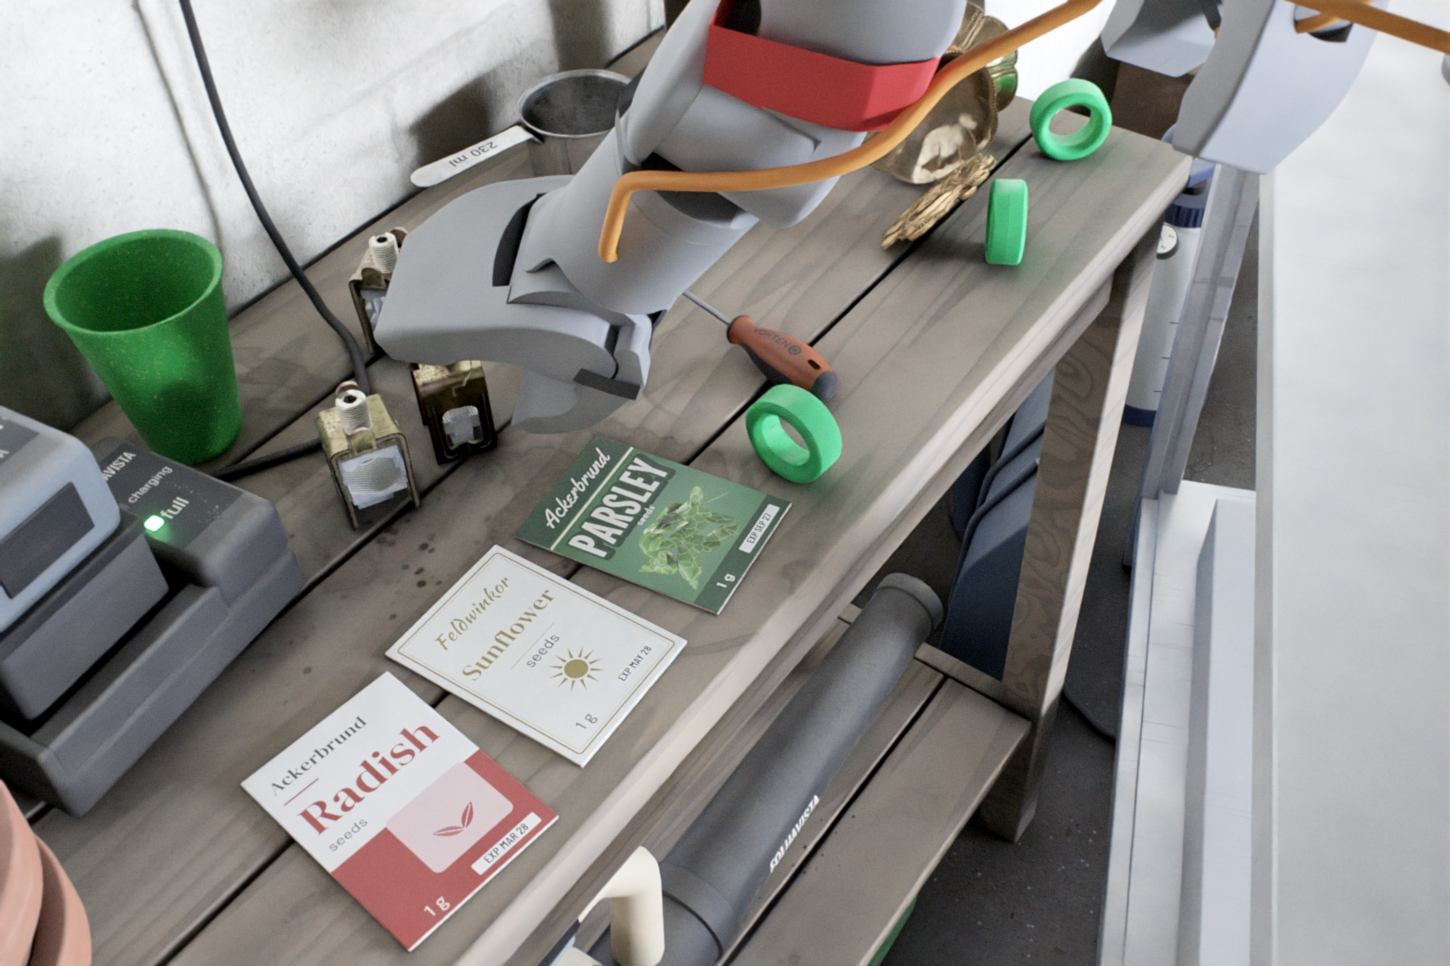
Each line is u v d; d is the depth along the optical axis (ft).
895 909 3.942
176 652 2.051
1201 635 4.642
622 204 1.728
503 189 2.128
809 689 4.099
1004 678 4.336
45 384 2.525
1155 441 5.153
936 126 2.981
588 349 2.012
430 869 1.926
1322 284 2.824
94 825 2.000
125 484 2.179
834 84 1.537
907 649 4.255
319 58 2.724
